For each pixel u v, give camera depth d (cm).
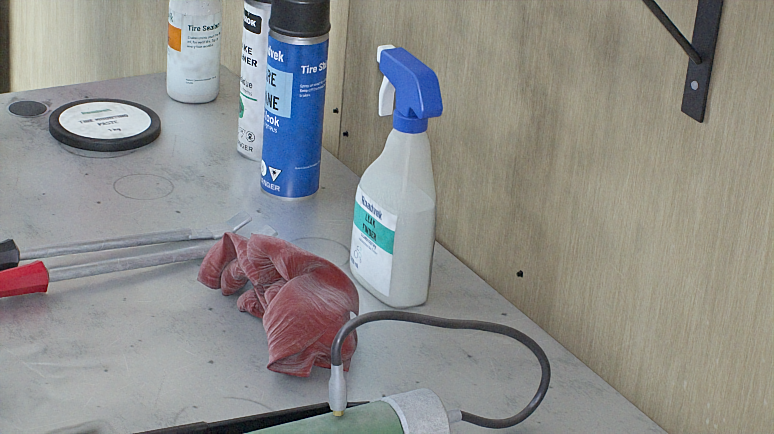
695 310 166.6
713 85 159.4
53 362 173.6
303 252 179.5
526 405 173.4
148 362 174.9
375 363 178.0
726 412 165.1
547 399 174.7
